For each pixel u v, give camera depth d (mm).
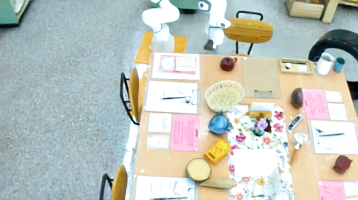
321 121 2043
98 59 3342
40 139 2786
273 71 2279
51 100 3034
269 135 1984
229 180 1757
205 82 2212
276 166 1859
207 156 1861
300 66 2293
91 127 2876
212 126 1922
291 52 3464
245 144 1947
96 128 2872
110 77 3206
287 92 2180
